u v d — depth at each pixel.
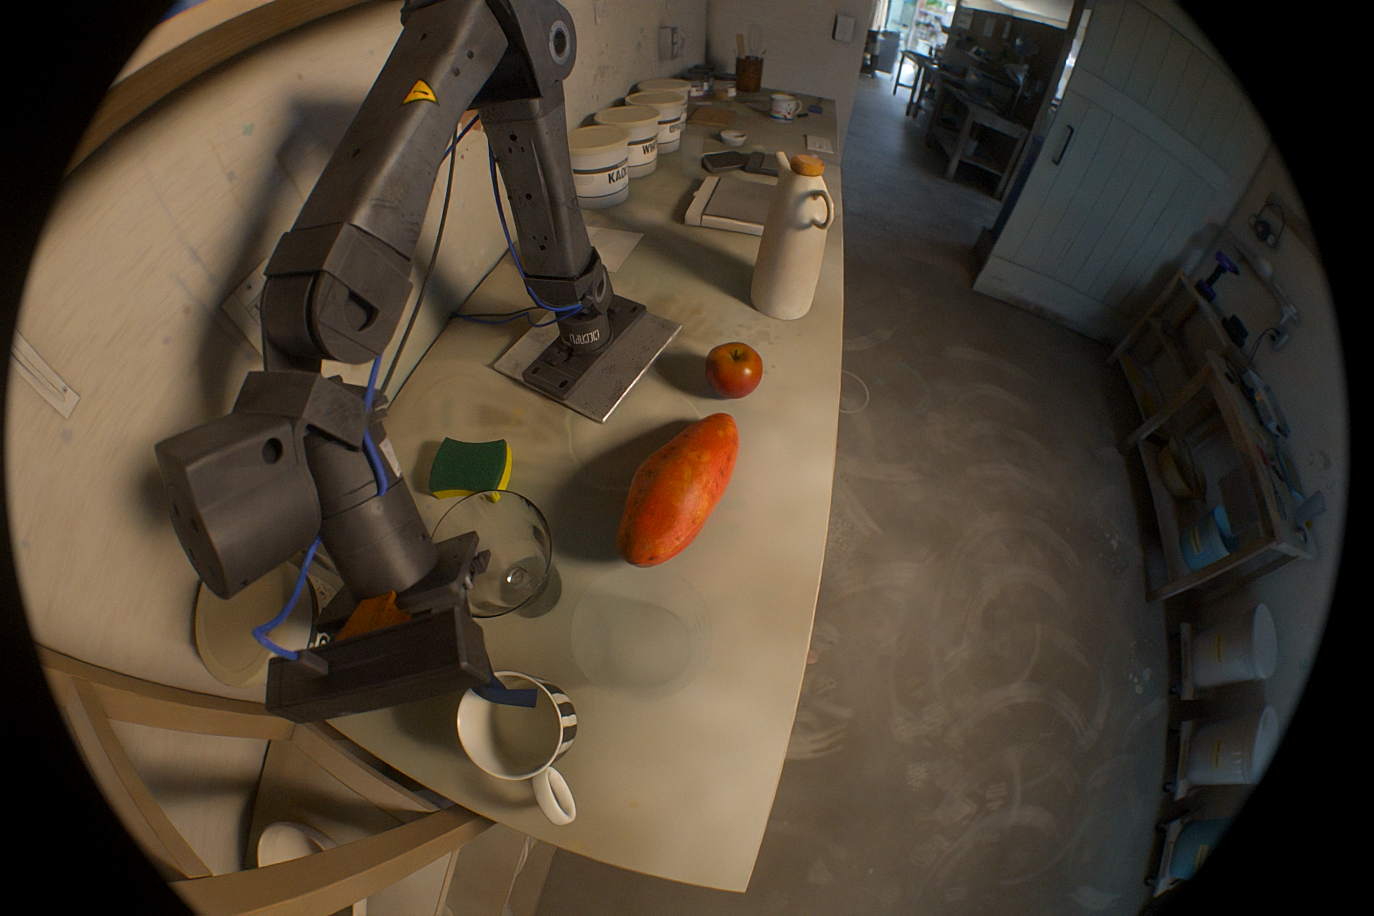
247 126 0.210
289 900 0.098
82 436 0.136
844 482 1.481
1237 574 0.874
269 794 0.295
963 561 1.314
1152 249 1.339
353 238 0.152
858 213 2.493
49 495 0.103
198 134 0.166
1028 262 1.809
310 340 0.155
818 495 0.471
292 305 0.147
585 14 0.636
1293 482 0.567
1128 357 1.743
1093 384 1.778
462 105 0.185
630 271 0.676
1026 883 0.674
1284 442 0.691
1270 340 0.749
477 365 0.572
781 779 0.991
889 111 4.169
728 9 1.299
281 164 0.268
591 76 0.770
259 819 0.270
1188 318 1.347
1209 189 0.879
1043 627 1.162
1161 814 0.633
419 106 0.158
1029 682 1.068
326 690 0.138
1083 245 1.566
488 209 0.638
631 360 0.559
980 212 2.719
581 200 0.775
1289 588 0.544
